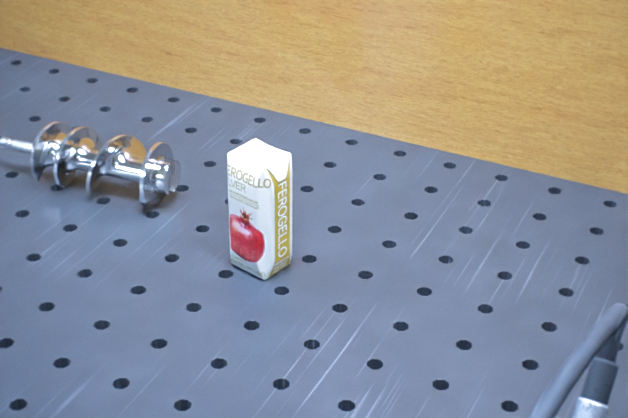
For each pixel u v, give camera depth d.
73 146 1.022
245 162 0.882
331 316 0.888
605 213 1.021
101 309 0.892
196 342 0.859
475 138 1.094
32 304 0.897
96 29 1.238
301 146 1.120
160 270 0.938
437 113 1.099
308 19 1.114
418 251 0.966
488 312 0.906
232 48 1.170
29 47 1.295
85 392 0.809
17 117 1.167
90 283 0.922
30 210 1.015
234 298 0.906
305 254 0.960
